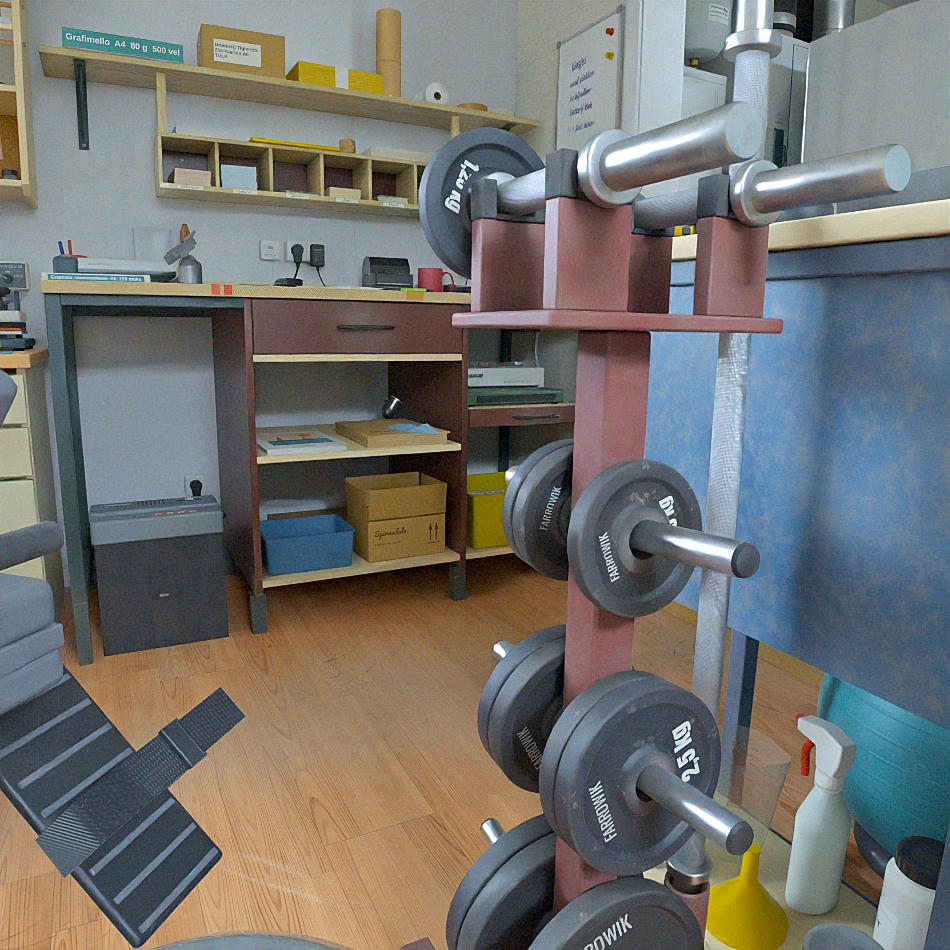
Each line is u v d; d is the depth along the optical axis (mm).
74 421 2114
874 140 2320
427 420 2284
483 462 2841
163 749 594
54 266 1747
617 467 554
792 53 2692
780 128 2727
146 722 1469
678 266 766
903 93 2223
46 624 452
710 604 679
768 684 1677
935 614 553
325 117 2343
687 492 582
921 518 559
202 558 1829
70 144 2030
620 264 497
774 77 2671
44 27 1948
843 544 623
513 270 583
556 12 2371
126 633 1774
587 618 607
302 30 2261
